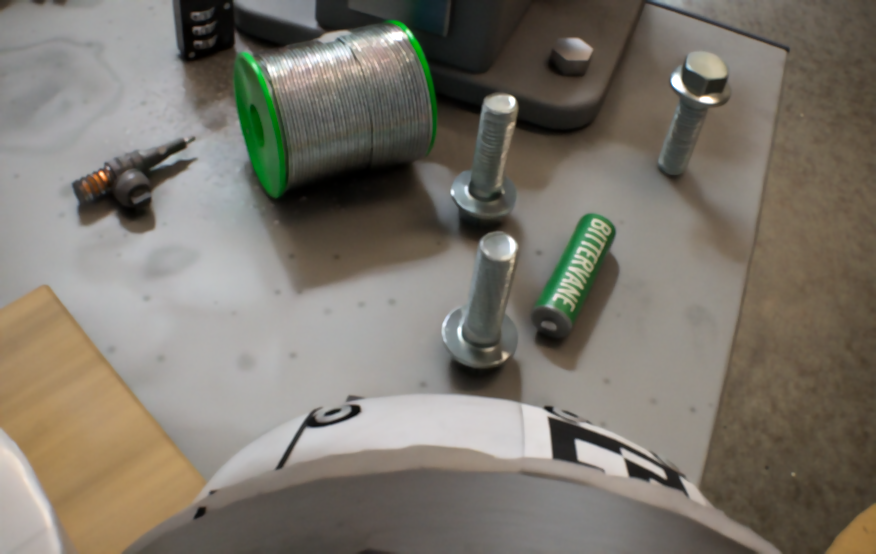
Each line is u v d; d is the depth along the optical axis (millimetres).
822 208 1662
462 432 99
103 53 375
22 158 329
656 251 330
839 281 1542
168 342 283
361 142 309
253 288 300
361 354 288
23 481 151
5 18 387
